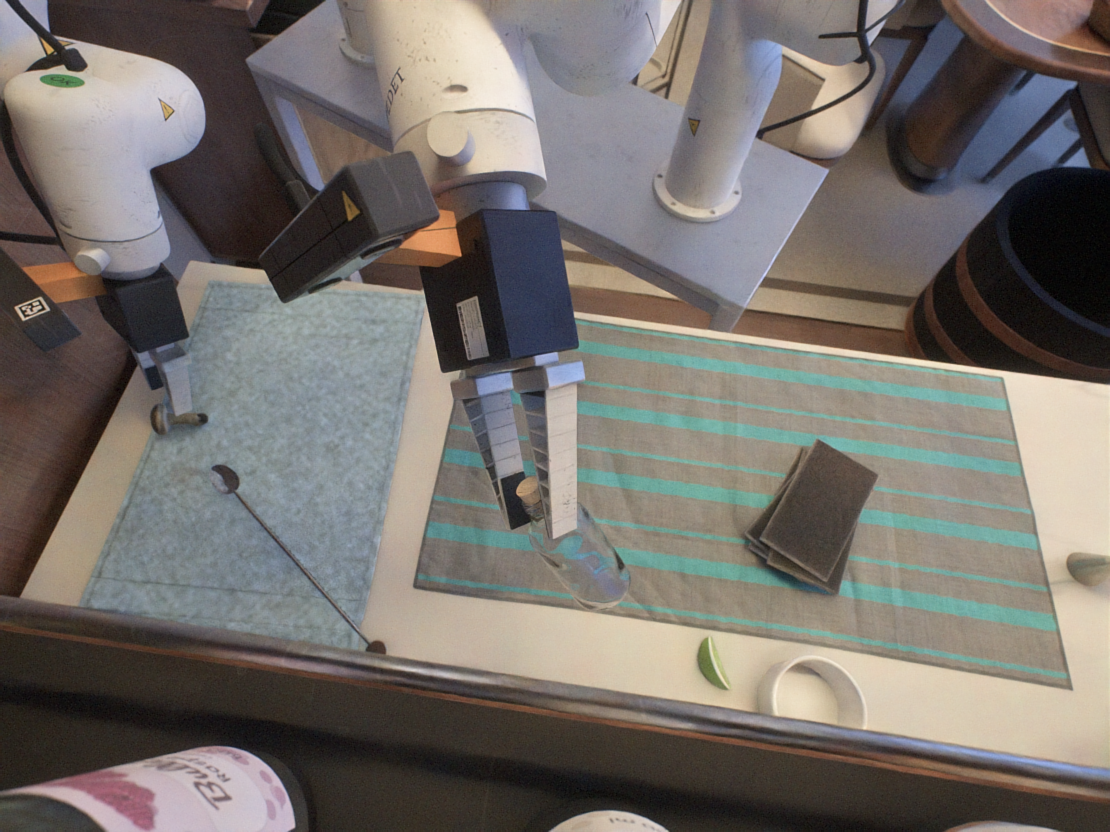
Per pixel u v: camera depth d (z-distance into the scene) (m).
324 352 0.707
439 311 0.303
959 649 0.592
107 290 0.493
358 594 0.592
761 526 0.623
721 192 0.749
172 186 1.509
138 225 0.460
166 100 0.454
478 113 0.253
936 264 1.991
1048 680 0.583
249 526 0.617
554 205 0.778
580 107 0.859
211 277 0.752
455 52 0.248
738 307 0.725
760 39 0.583
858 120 1.580
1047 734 0.563
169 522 0.616
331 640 0.573
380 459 0.652
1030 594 0.617
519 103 0.265
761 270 0.744
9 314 0.429
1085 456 0.687
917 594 0.613
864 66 1.658
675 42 2.440
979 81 1.852
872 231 2.043
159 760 0.179
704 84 0.632
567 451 0.293
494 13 0.248
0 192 0.528
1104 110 1.649
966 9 1.329
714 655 0.568
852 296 1.923
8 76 0.429
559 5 0.243
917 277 1.965
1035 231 1.726
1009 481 0.669
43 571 0.595
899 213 2.082
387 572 0.606
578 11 0.248
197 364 0.694
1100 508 0.660
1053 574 0.628
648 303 1.884
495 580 0.605
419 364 0.709
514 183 0.277
